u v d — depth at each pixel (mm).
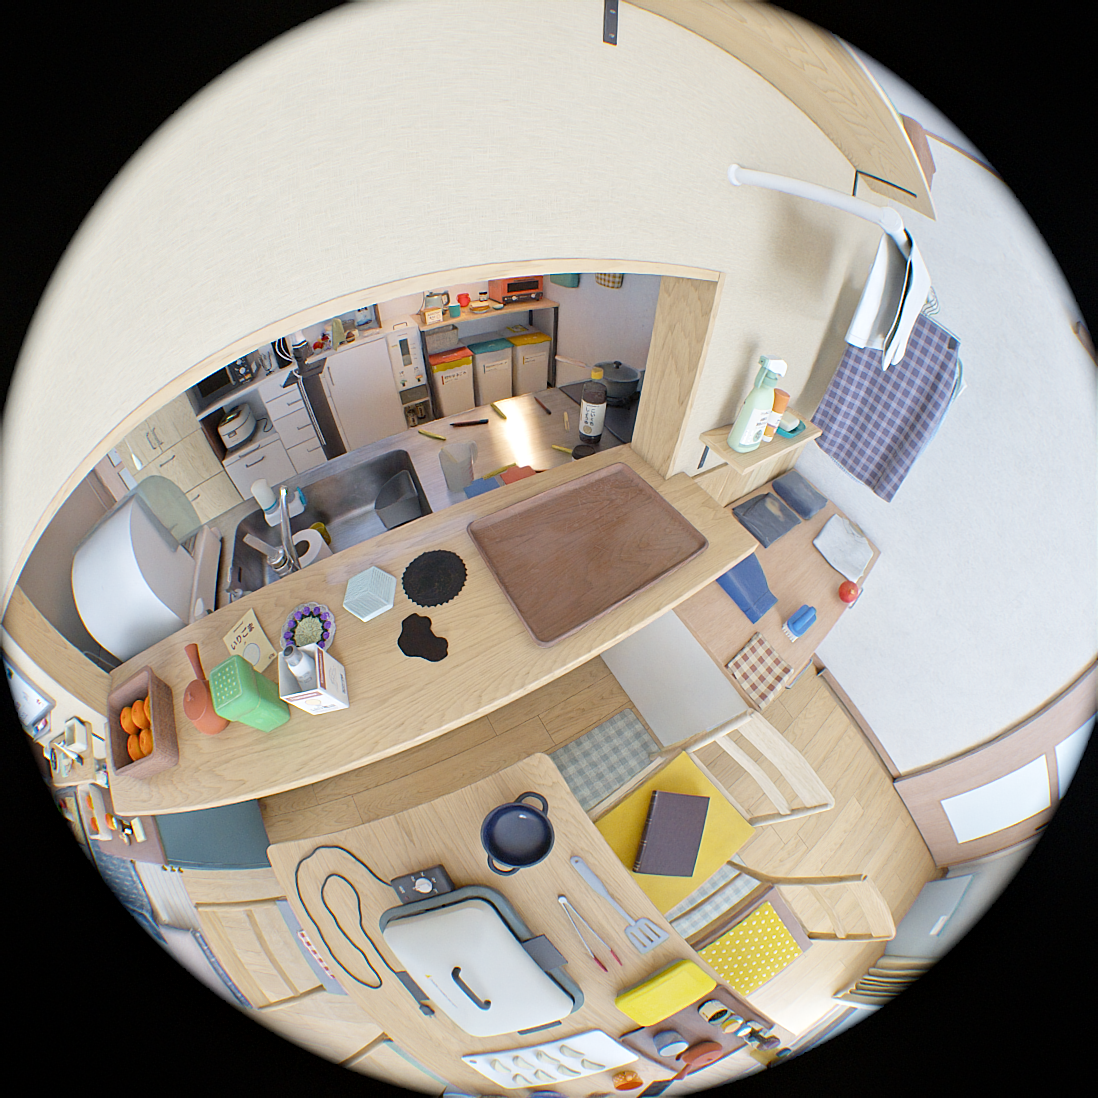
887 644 1055
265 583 938
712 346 551
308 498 1010
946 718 726
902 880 508
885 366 355
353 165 149
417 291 277
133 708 265
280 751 366
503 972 264
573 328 2313
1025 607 381
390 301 2040
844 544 1014
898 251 233
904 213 356
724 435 731
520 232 281
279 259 178
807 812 527
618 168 253
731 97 167
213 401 1432
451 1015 162
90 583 277
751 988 270
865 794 976
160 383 163
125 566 352
